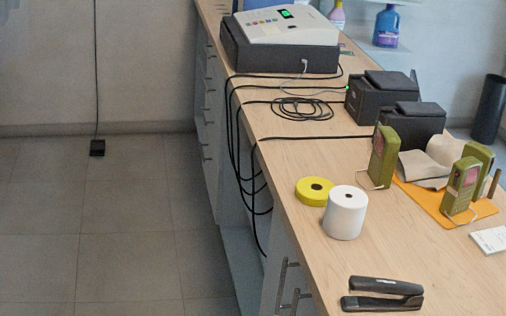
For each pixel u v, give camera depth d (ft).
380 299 2.839
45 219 7.903
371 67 6.280
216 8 8.072
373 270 3.095
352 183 3.944
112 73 9.920
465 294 2.925
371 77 4.833
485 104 11.201
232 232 7.510
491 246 3.303
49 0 8.920
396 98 4.730
